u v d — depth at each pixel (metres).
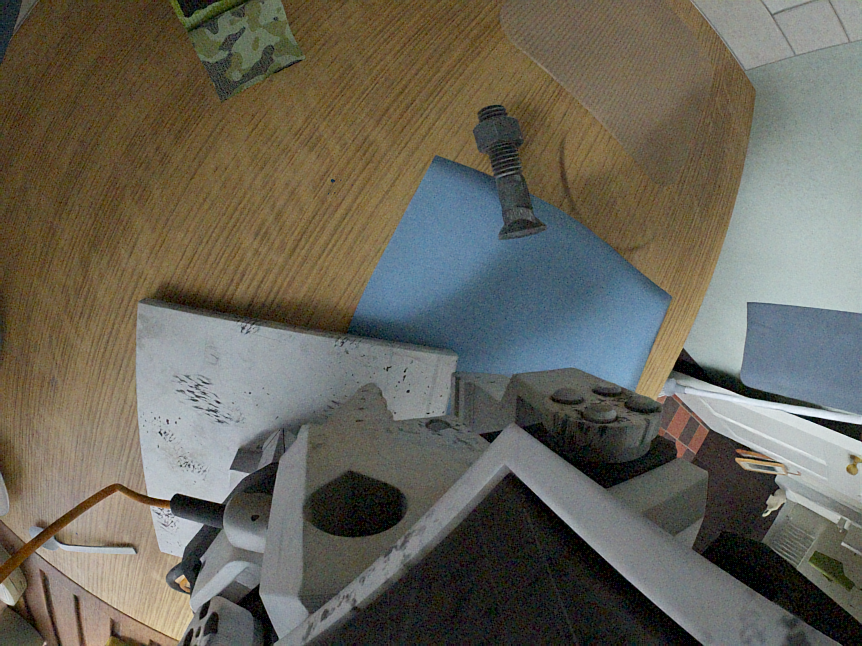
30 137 0.111
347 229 0.175
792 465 1.000
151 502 0.052
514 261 0.197
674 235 0.226
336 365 0.171
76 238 0.136
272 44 0.146
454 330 0.194
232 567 0.061
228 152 0.154
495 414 0.093
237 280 0.165
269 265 0.168
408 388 0.181
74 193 0.131
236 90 0.146
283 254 0.169
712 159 0.230
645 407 0.053
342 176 0.170
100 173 0.135
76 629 0.152
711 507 1.841
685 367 1.423
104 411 0.153
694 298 0.240
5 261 0.119
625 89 0.197
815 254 0.363
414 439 0.056
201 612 0.053
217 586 0.060
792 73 0.188
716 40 0.220
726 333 0.868
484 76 0.178
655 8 0.195
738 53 0.223
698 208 0.230
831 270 0.350
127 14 0.116
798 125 0.234
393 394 0.180
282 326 0.164
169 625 0.177
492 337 0.200
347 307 0.180
